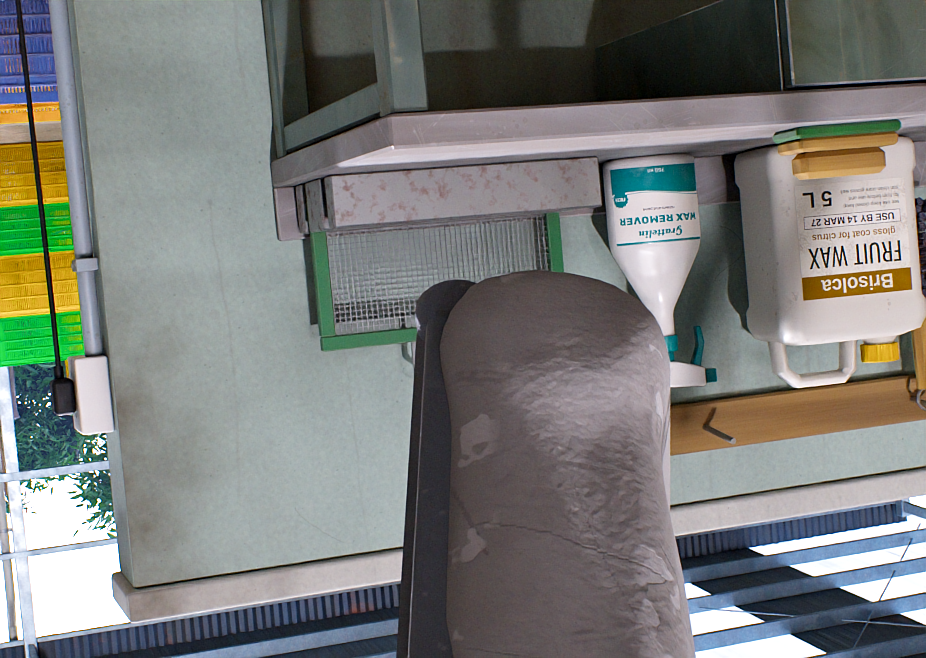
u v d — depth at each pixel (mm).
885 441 1988
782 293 1756
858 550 14143
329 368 1744
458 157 1480
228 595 1698
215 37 1696
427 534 70
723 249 1907
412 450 77
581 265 1844
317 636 12477
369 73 1754
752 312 1828
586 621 65
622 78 1747
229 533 1710
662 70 1656
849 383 1951
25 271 9392
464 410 75
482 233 1736
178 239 1686
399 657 67
